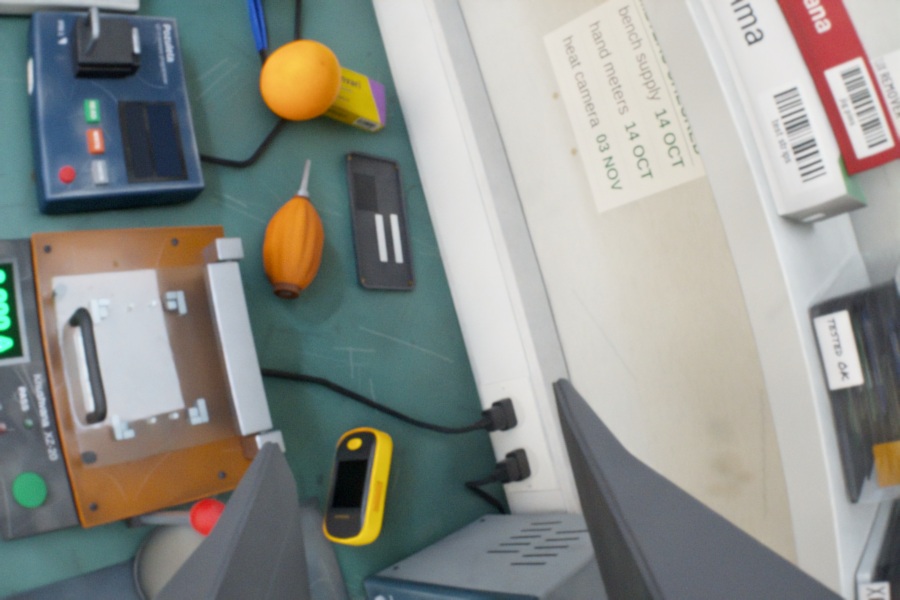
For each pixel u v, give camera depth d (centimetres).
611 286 61.6
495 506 65.9
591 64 59.8
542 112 64.6
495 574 45.6
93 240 38.0
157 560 39.7
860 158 24.4
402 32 69.6
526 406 63.2
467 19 69.7
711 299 54.6
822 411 24.2
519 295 63.3
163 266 41.4
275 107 55.0
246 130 55.9
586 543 47.0
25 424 32.1
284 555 11.0
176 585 8.6
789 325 24.2
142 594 37.6
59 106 40.0
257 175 55.6
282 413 51.5
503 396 65.0
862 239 44.6
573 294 64.8
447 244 68.6
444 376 65.7
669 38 26.3
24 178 40.1
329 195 61.1
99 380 30.9
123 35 42.6
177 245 42.6
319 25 65.7
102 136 42.2
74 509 32.9
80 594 35.3
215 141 53.2
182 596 8.3
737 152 25.0
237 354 40.9
